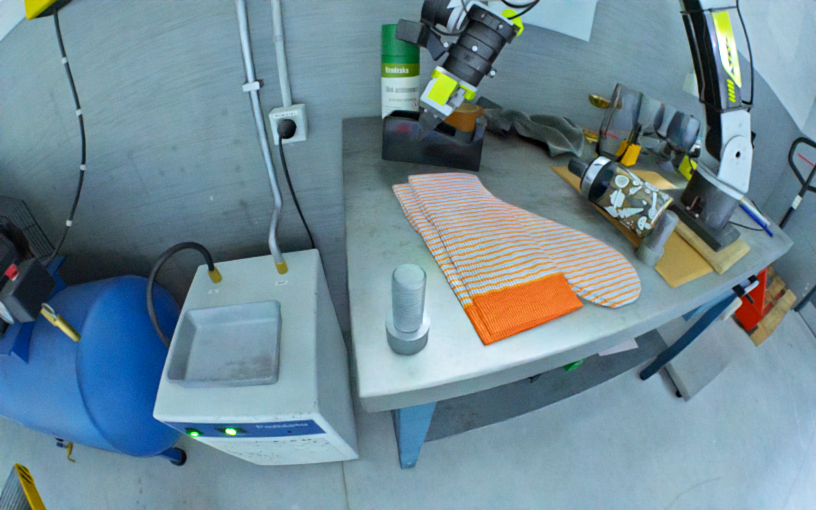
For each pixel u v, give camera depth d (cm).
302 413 41.5
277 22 39.6
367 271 24.8
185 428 40.2
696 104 66.8
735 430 68.7
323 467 77.8
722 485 53.6
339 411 62.0
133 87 38.3
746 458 56.9
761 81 56.2
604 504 64.0
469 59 29.9
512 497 70.9
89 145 41.2
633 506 60.8
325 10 41.6
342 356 88.6
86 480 49.4
